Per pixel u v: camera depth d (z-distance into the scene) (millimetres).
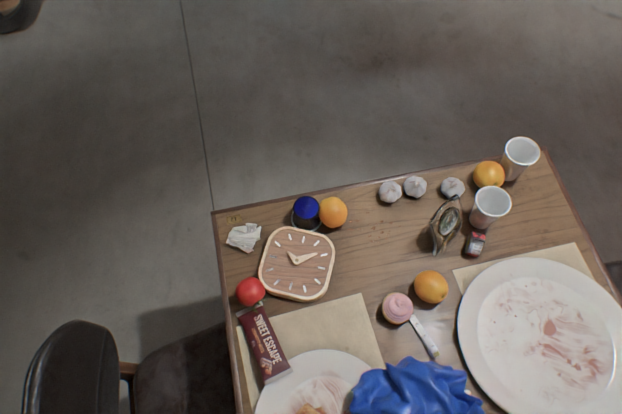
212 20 2426
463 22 2412
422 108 2219
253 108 2224
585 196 2042
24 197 2049
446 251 1156
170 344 1360
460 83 2272
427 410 965
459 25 2405
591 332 1077
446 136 2160
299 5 2463
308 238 1143
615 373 1044
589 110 2206
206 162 2115
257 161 2115
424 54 2339
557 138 2151
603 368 1049
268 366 1021
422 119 2196
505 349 1062
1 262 1941
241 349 1068
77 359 1056
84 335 1081
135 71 2303
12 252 1956
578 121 2184
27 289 1898
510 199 1099
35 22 2410
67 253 1953
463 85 2267
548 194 1214
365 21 2421
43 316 1857
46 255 1950
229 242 1144
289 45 2366
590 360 1055
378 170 2095
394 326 1087
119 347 1810
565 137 2153
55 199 2045
